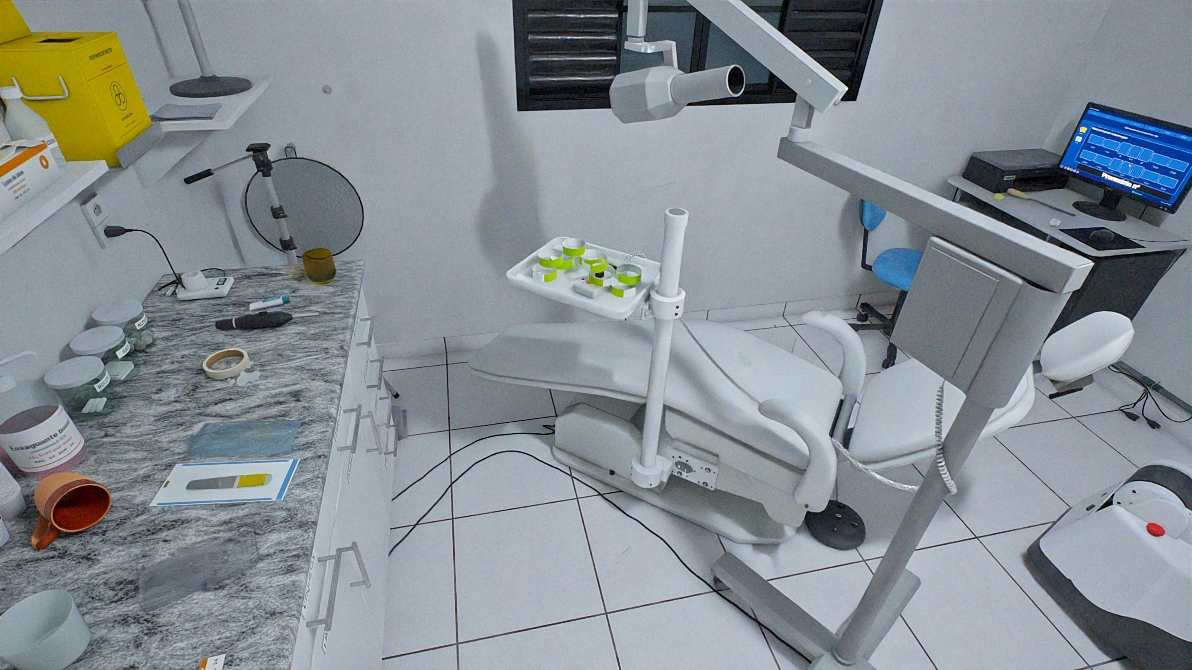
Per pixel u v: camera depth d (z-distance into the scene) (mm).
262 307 1579
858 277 3194
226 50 1984
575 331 2386
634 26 1497
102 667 831
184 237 1908
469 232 2548
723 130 2540
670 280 1517
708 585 1894
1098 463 2388
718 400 1831
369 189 2350
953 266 1020
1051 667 1718
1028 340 948
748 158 2642
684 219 1421
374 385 1764
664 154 2543
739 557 1987
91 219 1422
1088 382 1425
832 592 1892
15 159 999
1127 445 2477
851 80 2552
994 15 2515
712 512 2092
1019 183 2739
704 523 2059
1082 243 2313
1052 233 2397
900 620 1822
